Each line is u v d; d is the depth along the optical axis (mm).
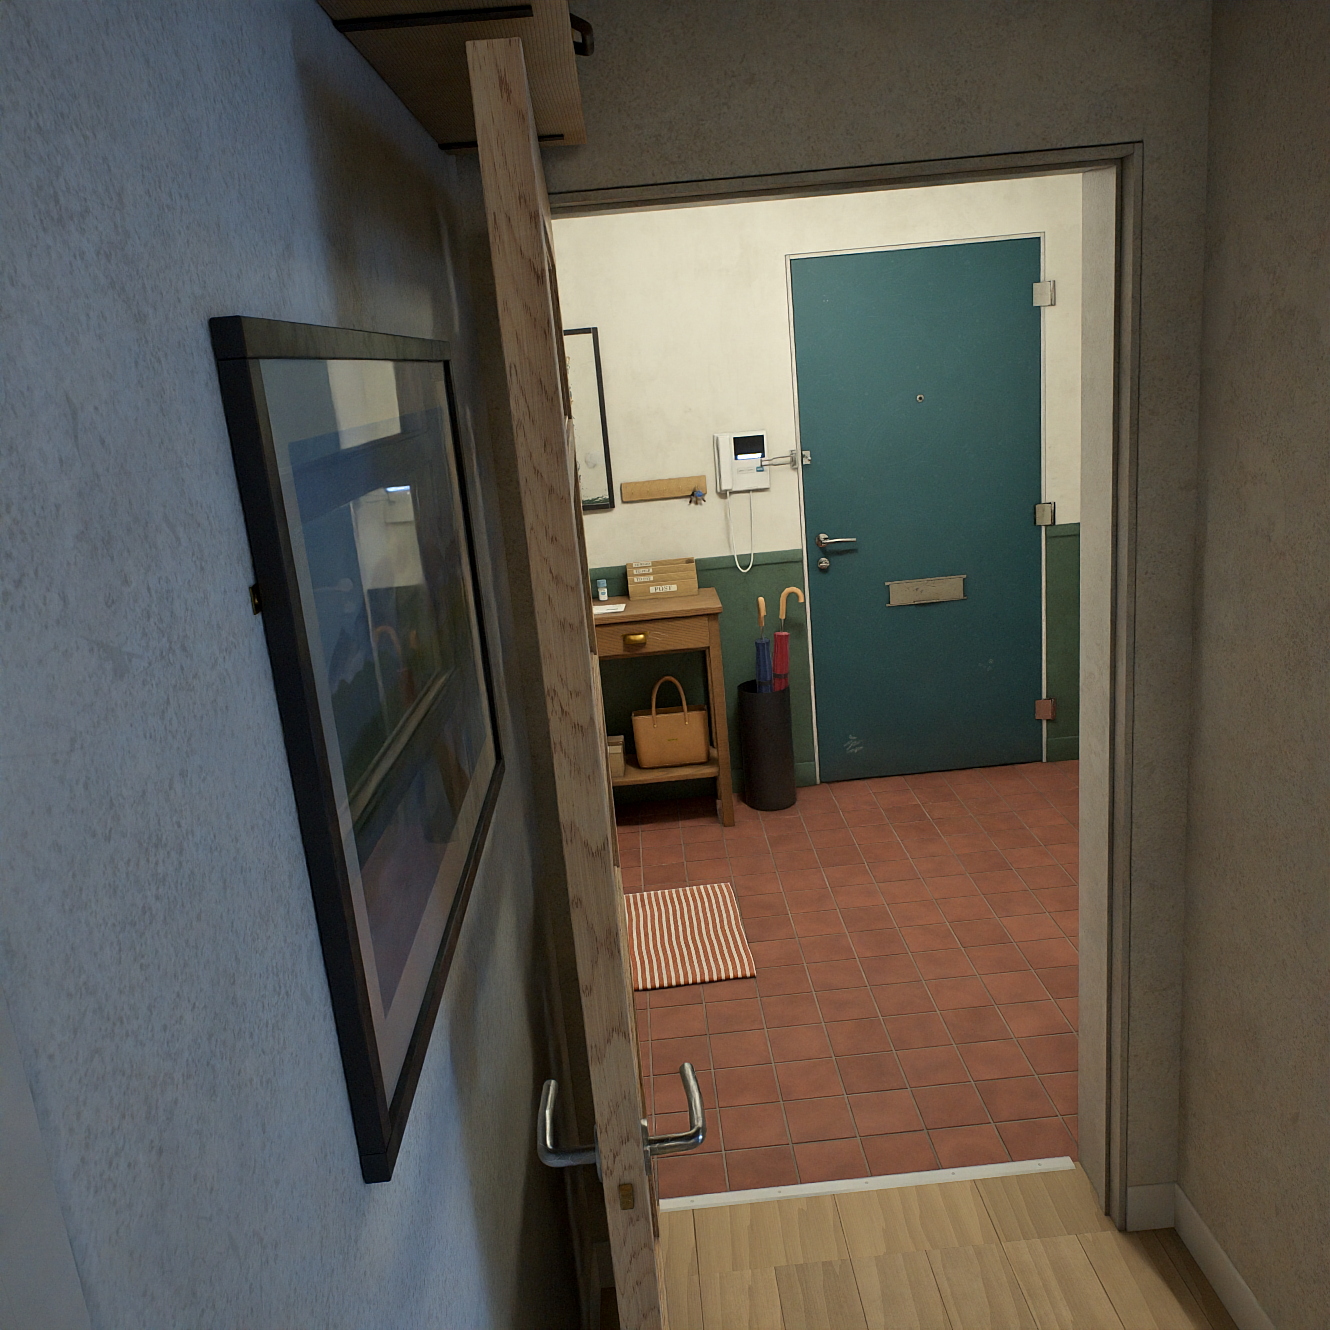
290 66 834
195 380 588
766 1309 2177
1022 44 1735
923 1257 2266
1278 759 1748
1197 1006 2102
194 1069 508
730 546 4437
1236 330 1751
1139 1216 2277
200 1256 496
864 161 1767
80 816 429
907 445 4368
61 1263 377
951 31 1726
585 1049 2134
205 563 577
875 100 1746
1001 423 4364
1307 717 1660
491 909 1387
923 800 4449
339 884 695
